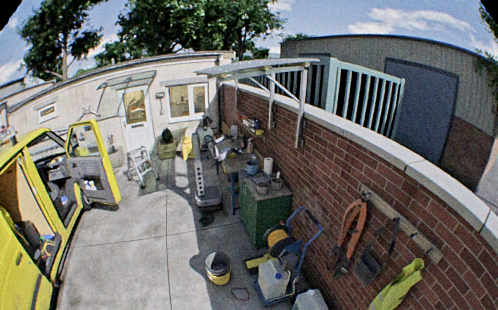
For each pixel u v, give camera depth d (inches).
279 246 65.74
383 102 142.63
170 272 95.35
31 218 66.67
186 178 176.65
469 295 19.26
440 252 29.45
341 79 121.14
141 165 178.70
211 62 190.55
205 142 111.31
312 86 137.72
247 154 138.41
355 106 134.47
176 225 126.06
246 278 95.33
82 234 109.15
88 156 102.16
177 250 108.56
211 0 298.69
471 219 21.88
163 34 299.33
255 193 96.54
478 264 19.02
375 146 46.06
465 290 20.86
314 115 69.48
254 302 83.83
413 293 36.12
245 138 143.17
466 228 23.51
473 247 21.17
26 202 61.87
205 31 350.07
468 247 22.49
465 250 23.18
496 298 10.38
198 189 133.13
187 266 99.72
